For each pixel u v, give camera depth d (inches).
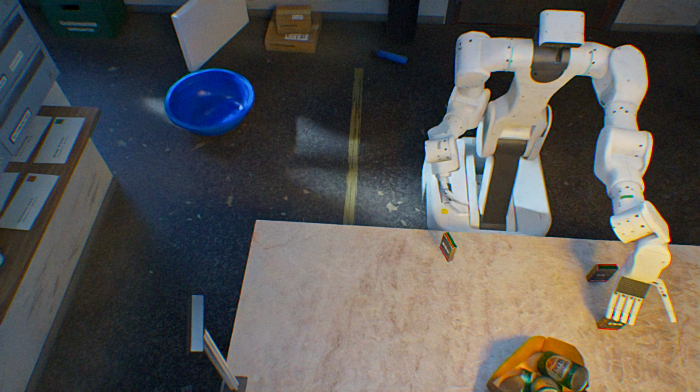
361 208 104.46
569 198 106.55
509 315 61.90
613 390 56.86
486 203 83.18
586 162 112.34
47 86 65.60
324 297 62.99
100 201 100.94
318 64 130.40
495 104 73.57
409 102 122.70
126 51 132.52
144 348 87.00
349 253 66.66
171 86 125.00
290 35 131.49
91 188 97.40
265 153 112.78
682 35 139.15
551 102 123.26
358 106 121.70
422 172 110.15
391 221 102.69
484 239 68.14
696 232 102.00
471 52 63.35
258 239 67.74
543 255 66.82
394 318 61.50
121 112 119.63
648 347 59.77
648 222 49.55
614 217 52.28
